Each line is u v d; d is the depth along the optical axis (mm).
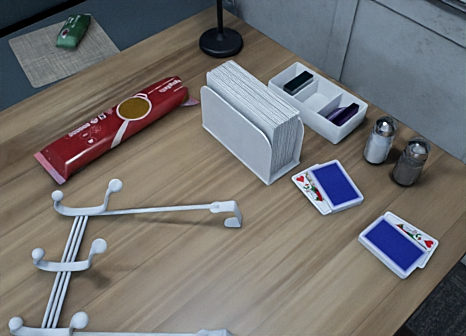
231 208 655
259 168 737
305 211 713
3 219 704
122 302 622
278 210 715
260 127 680
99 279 643
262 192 736
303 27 1442
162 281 641
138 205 721
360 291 631
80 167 756
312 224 699
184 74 916
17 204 722
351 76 1400
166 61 941
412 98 1264
